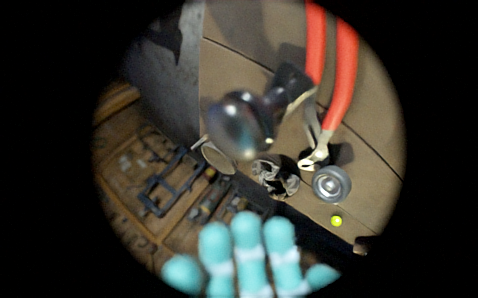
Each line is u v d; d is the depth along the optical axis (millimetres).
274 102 123
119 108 2352
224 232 72
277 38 113
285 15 94
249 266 70
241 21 115
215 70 182
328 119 132
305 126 160
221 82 193
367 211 208
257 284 64
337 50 88
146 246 2129
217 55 161
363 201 198
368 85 97
